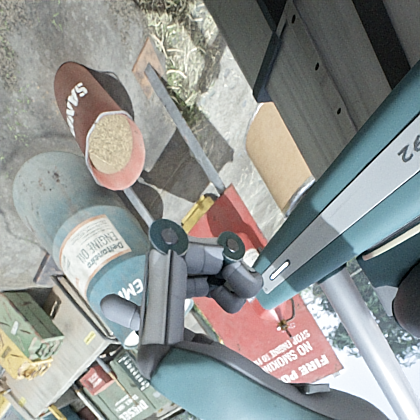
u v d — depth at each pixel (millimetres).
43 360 1586
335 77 235
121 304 100
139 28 713
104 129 754
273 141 1331
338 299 379
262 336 1064
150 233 68
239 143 1463
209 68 951
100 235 890
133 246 950
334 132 262
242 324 1070
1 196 872
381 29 195
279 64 261
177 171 1329
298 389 75
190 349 62
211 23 822
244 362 63
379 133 124
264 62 266
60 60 666
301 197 1481
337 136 262
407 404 409
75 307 1413
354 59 218
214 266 83
